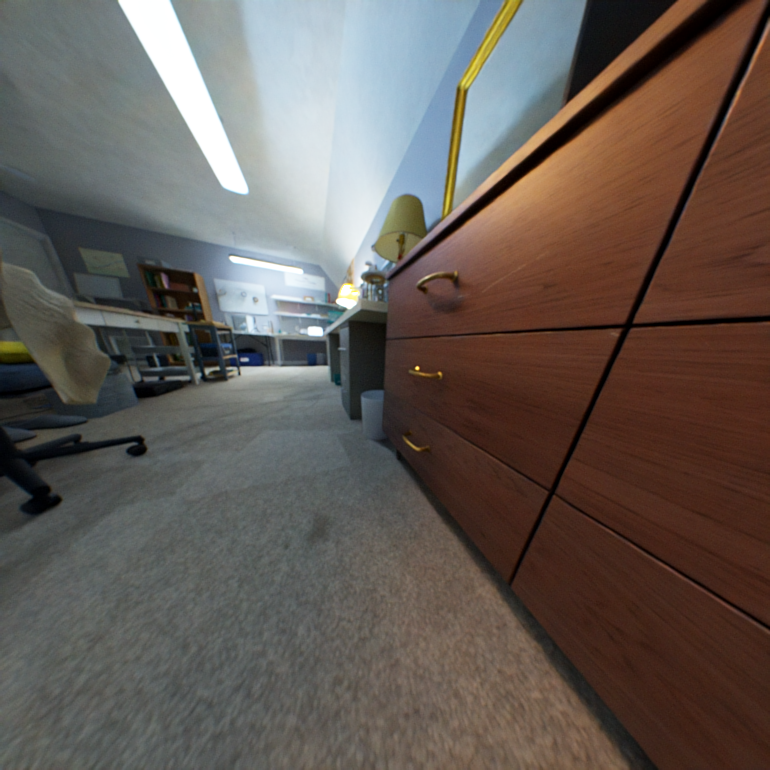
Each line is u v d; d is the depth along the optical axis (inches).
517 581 10.63
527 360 9.25
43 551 16.11
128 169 71.65
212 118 42.17
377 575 15.45
